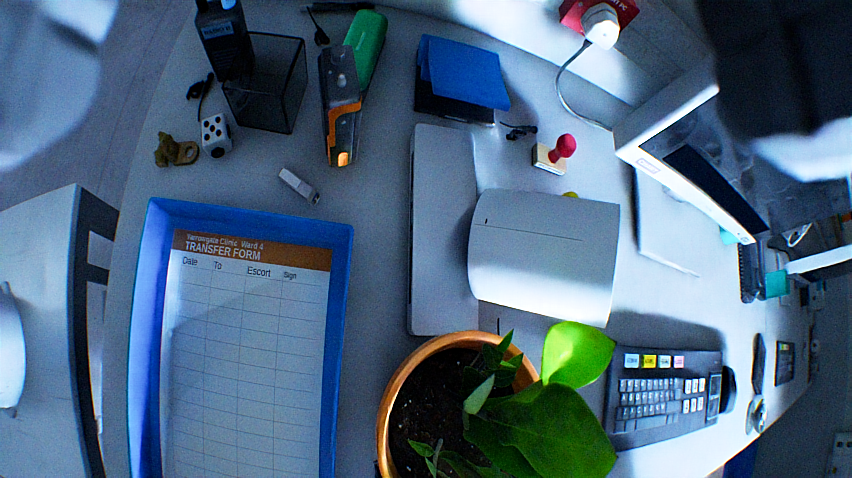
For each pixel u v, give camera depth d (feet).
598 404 1.408
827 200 0.728
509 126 1.386
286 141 1.245
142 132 1.086
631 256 1.589
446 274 1.222
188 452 0.955
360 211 1.276
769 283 2.126
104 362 0.916
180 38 1.181
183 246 1.067
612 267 0.829
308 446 1.080
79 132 2.884
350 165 1.293
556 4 1.152
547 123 1.568
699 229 1.843
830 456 1.846
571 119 1.620
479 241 1.058
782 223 1.152
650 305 1.583
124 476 0.858
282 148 1.238
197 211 1.016
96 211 1.066
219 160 1.168
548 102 1.596
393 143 1.349
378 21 1.221
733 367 1.810
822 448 2.239
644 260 1.615
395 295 1.261
